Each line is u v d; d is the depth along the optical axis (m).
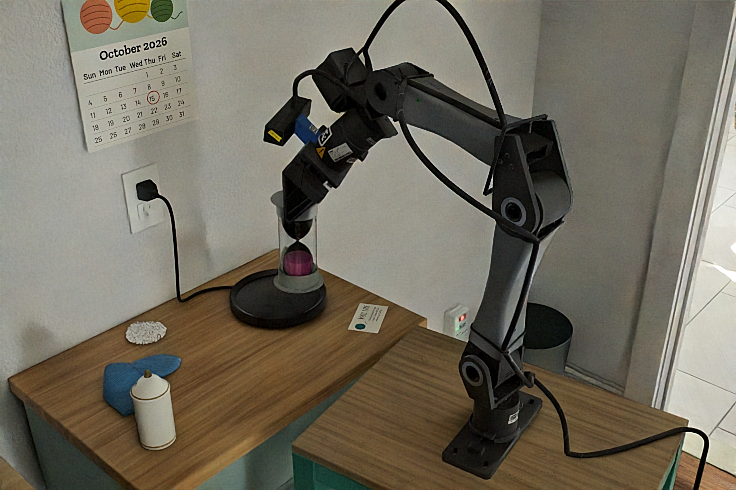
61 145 1.285
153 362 1.366
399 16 1.796
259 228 1.680
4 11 1.153
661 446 1.156
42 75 1.225
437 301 2.317
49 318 1.371
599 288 2.439
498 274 1.031
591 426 1.193
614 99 2.186
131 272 1.469
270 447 1.307
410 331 1.407
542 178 0.971
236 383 1.331
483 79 2.128
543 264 2.548
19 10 1.168
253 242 1.680
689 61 1.996
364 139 1.141
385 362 1.329
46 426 1.326
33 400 1.294
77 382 1.333
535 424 1.197
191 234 1.547
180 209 1.507
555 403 1.155
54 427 1.269
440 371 1.308
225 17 1.444
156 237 1.486
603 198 2.318
